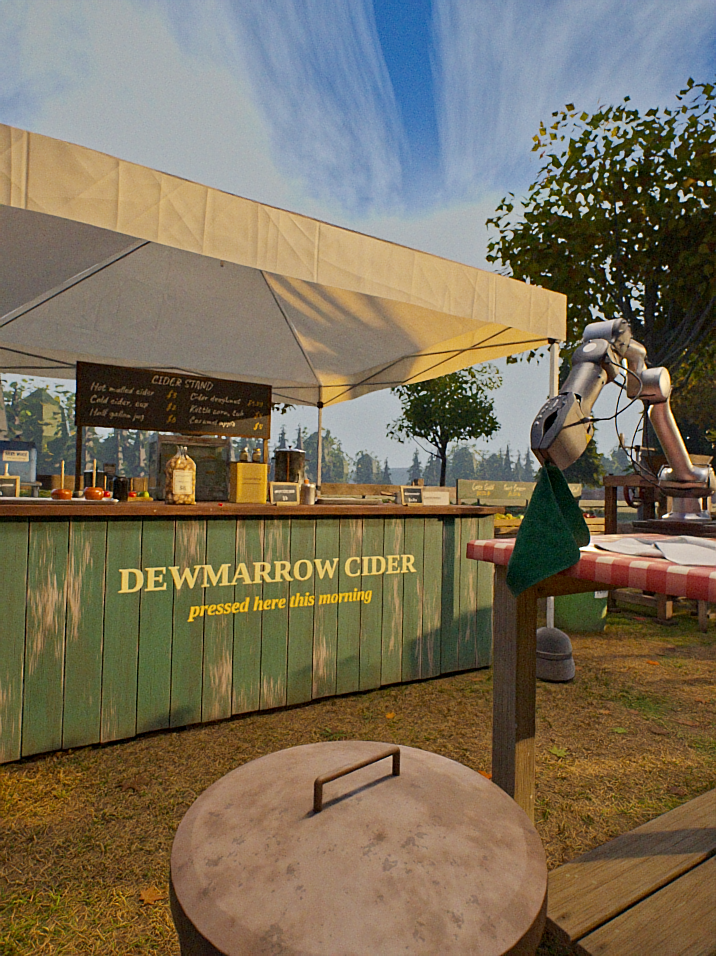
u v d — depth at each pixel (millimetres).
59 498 1983
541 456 911
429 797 614
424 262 2428
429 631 2755
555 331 2879
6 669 1829
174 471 2191
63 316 4020
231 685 2239
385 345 4197
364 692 2576
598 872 1047
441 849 537
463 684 2731
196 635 2155
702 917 941
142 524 2059
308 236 2140
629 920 931
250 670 2268
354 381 4941
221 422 4862
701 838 1158
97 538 1975
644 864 1072
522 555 887
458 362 3663
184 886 511
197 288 4007
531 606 1036
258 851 534
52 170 1682
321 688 2438
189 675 2140
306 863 513
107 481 4072
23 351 4186
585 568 837
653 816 1640
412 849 531
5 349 4084
